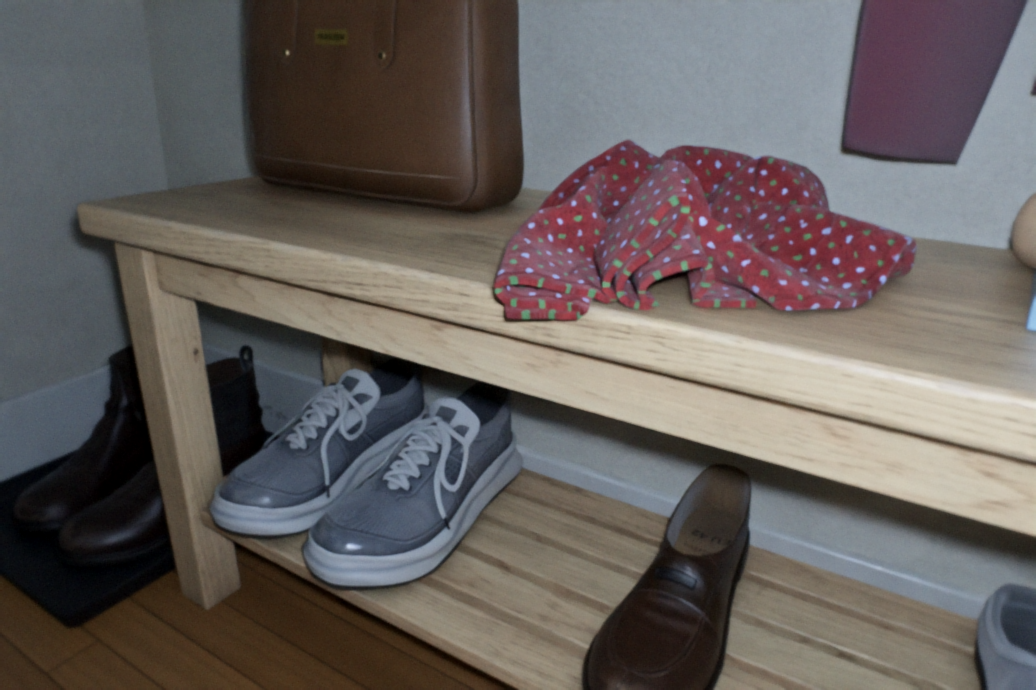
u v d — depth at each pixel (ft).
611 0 2.241
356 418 2.616
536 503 2.649
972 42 1.572
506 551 2.335
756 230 1.529
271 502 2.300
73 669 2.347
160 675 2.340
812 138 2.056
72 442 3.550
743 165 1.567
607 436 2.754
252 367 3.194
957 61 1.587
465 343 1.602
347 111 2.057
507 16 1.935
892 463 1.185
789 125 2.079
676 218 1.200
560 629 2.013
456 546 2.336
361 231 1.826
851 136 1.682
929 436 1.141
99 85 3.350
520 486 2.698
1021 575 2.104
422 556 2.171
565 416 2.831
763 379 1.159
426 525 2.222
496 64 1.928
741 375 1.177
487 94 1.922
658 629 1.824
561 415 2.840
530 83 2.477
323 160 2.176
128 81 3.465
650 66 2.241
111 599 2.596
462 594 2.164
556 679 1.846
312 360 3.556
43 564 2.817
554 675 1.858
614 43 2.279
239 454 3.209
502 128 1.998
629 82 2.292
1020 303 1.373
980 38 1.573
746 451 1.320
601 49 2.307
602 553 2.335
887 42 1.573
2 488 3.209
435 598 2.121
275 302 1.914
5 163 3.076
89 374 3.561
